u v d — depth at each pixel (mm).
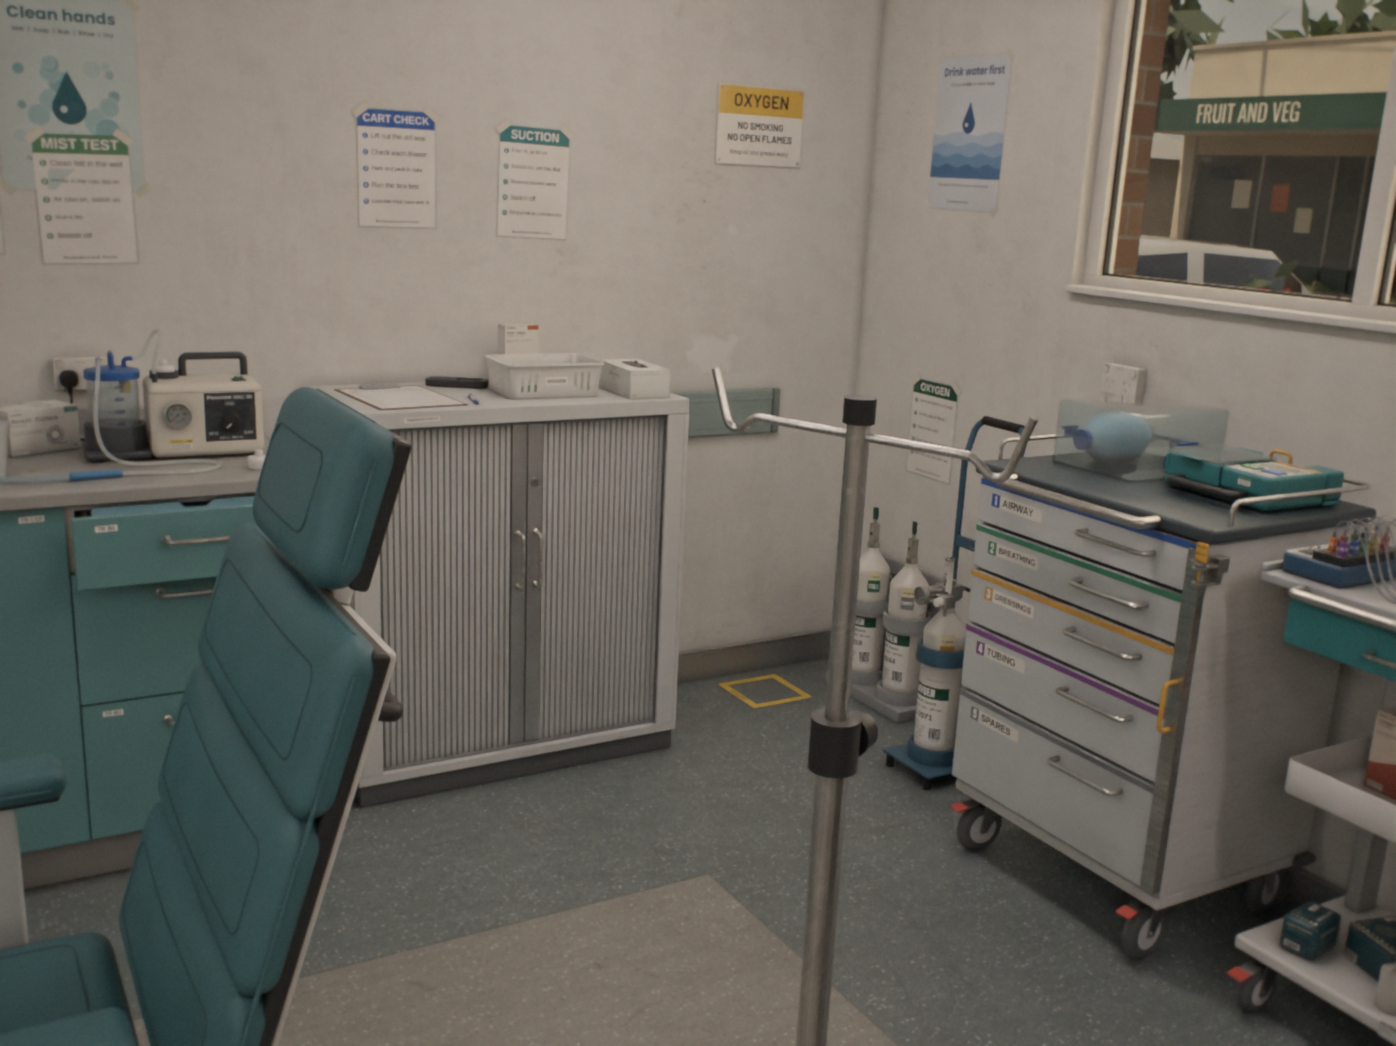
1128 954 2806
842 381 4304
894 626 4002
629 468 3496
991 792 3111
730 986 2661
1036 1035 2551
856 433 1021
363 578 1412
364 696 1319
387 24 3323
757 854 3190
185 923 1496
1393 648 2285
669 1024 2532
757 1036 2509
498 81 3499
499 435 3292
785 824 3346
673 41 3721
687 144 3820
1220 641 2620
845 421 1022
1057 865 3204
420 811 3324
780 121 3951
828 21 3954
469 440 3253
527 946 2766
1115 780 2772
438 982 2629
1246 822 2818
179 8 3081
